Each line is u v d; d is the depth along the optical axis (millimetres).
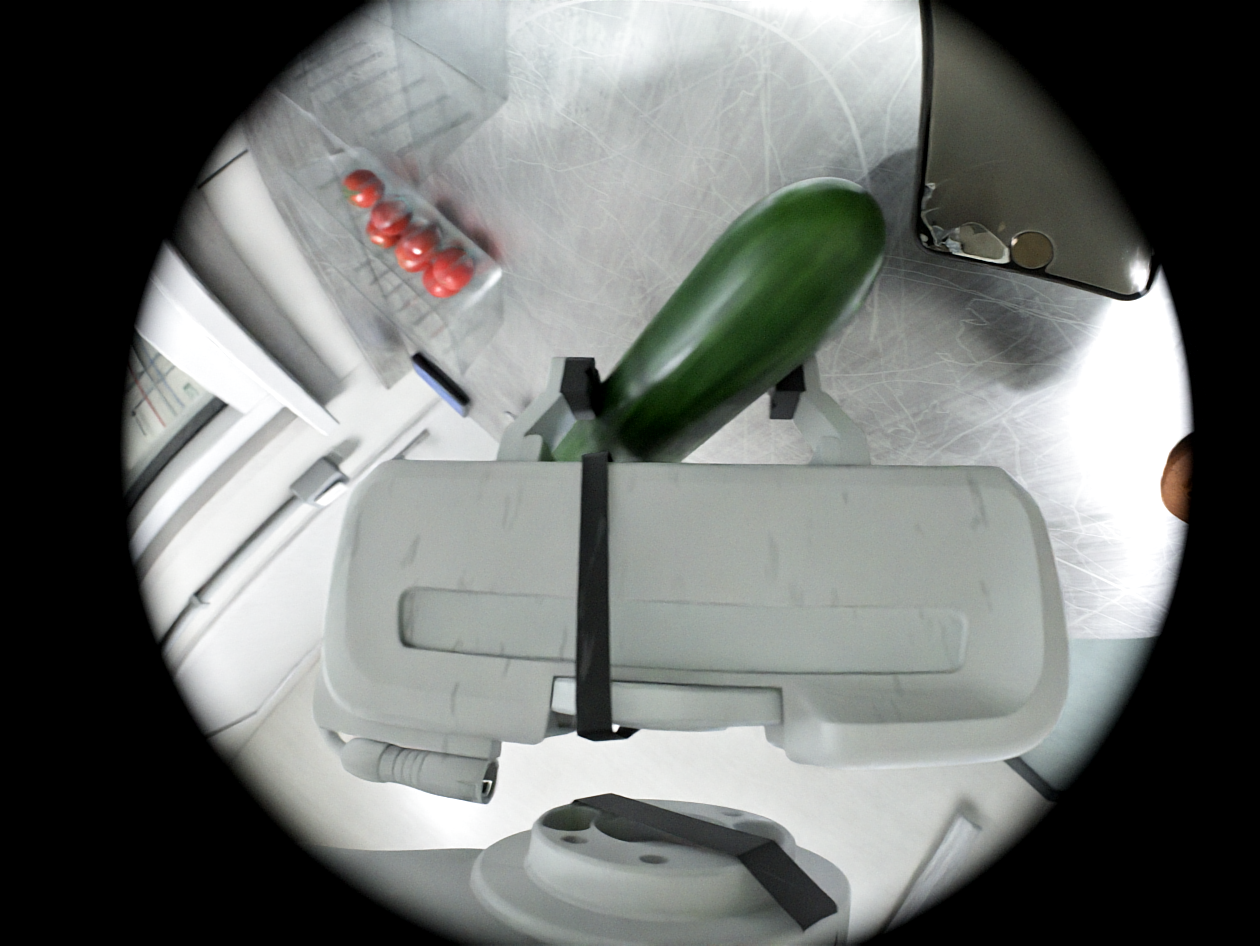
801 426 159
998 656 98
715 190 166
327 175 370
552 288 293
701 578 115
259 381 451
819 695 97
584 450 176
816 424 148
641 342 146
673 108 151
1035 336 129
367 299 547
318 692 121
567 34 150
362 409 761
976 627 103
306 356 544
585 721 89
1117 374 119
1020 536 110
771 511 121
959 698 93
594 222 221
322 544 1023
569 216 229
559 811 114
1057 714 86
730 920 72
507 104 195
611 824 111
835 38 106
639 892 75
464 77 197
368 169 331
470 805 1827
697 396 137
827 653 106
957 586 108
